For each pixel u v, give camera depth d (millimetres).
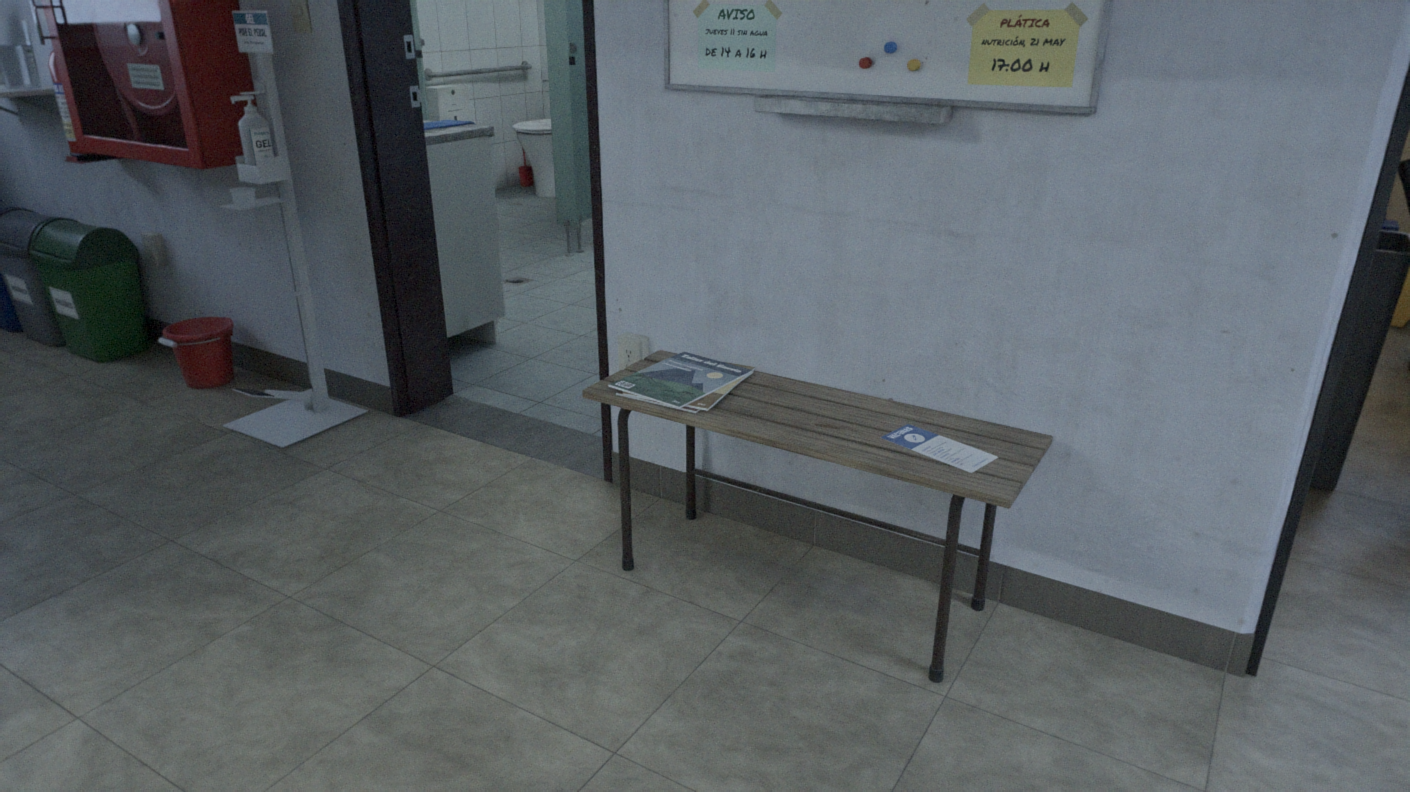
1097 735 1760
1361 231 1570
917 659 1961
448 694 1860
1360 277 1594
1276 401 1710
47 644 2001
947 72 1808
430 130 3357
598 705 1832
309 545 2361
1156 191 1700
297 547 2353
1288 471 1742
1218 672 1924
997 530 2087
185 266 3450
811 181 2045
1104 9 1631
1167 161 1675
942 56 1803
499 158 6647
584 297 4301
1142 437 1855
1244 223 1644
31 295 3593
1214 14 1567
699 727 1777
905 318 2035
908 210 1952
